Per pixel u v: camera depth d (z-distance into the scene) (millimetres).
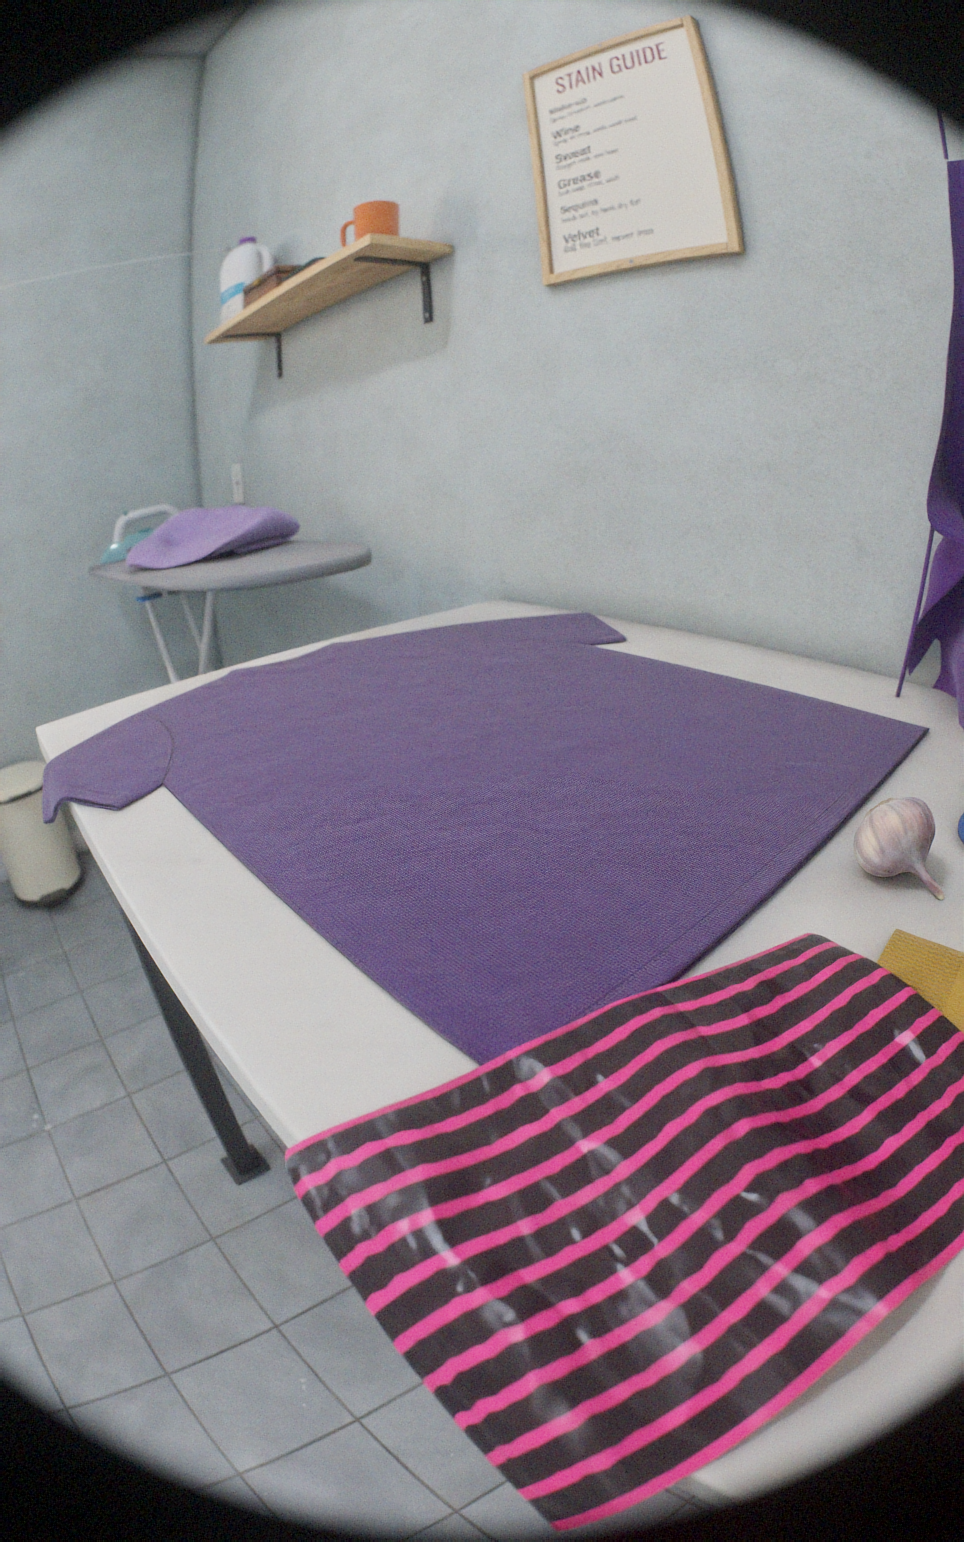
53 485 1761
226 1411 588
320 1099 266
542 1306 172
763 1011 287
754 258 659
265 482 1730
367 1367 694
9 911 1775
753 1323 144
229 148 1433
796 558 780
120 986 1498
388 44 881
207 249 1674
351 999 325
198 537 1422
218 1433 548
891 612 705
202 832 488
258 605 1957
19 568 1763
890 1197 183
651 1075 252
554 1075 264
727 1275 163
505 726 631
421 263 1046
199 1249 869
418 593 1368
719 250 673
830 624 772
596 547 1012
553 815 475
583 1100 252
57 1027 1342
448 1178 223
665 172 675
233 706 738
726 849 418
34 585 1812
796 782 493
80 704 2015
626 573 986
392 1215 208
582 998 310
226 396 1789
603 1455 119
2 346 1482
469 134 870
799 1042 267
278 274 1175
